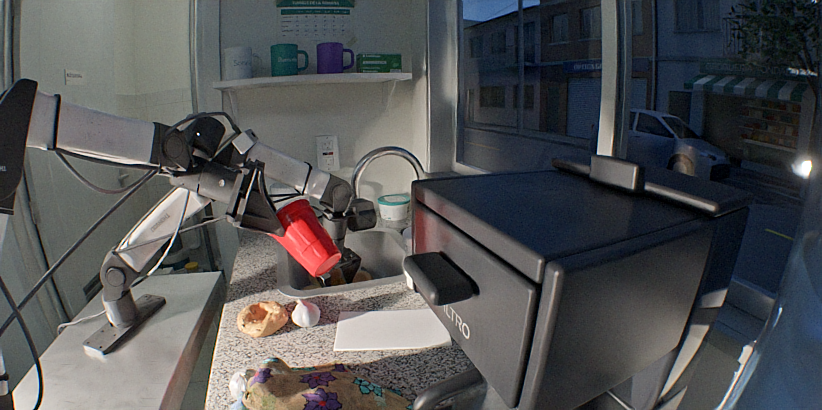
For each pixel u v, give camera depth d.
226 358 0.495
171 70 2.092
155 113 2.134
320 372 0.390
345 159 1.163
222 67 0.940
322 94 1.075
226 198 0.508
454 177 0.299
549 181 0.284
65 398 0.326
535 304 0.154
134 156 0.367
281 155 0.642
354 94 1.110
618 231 0.171
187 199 0.529
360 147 1.169
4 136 0.187
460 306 0.224
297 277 0.982
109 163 0.324
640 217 0.192
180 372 0.460
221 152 0.552
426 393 0.251
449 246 0.231
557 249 0.152
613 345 0.169
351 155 1.166
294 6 0.959
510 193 0.247
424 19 0.996
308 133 1.096
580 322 0.149
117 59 1.694
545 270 0.144
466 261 0.210
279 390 0.338
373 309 0.653
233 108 0.986
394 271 0.990
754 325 0.286
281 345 0.540
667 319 0.189
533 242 0.161
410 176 1.261
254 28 0.939
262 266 0.821
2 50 0.632
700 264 0.188
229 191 0.503
